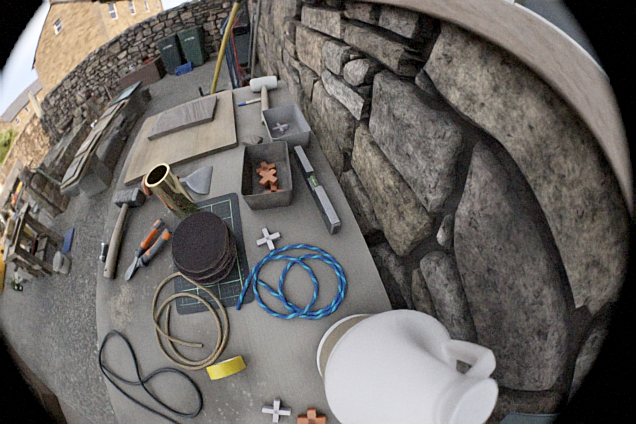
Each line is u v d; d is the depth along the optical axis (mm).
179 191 364
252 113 677
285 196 412
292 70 974
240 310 333
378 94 354
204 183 489
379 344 132
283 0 750
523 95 92
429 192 302
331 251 399
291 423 211
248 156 493
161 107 2419
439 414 51
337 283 363
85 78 2317
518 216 148
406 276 459
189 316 318
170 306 322
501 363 130
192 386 237
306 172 455
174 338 289
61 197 1308
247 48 2746
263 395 244
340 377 130
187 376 245
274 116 593
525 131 105
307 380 263
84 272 1012
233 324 318
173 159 532
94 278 1003
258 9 1097
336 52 453
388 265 491
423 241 392
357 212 653
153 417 166
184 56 3512
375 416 83
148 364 244
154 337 282
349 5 295
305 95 920
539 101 75
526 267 130
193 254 320
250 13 2868
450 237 288
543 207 103
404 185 396
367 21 281
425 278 344
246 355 286
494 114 138
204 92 2518
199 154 541
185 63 3498
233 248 361
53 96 1797
